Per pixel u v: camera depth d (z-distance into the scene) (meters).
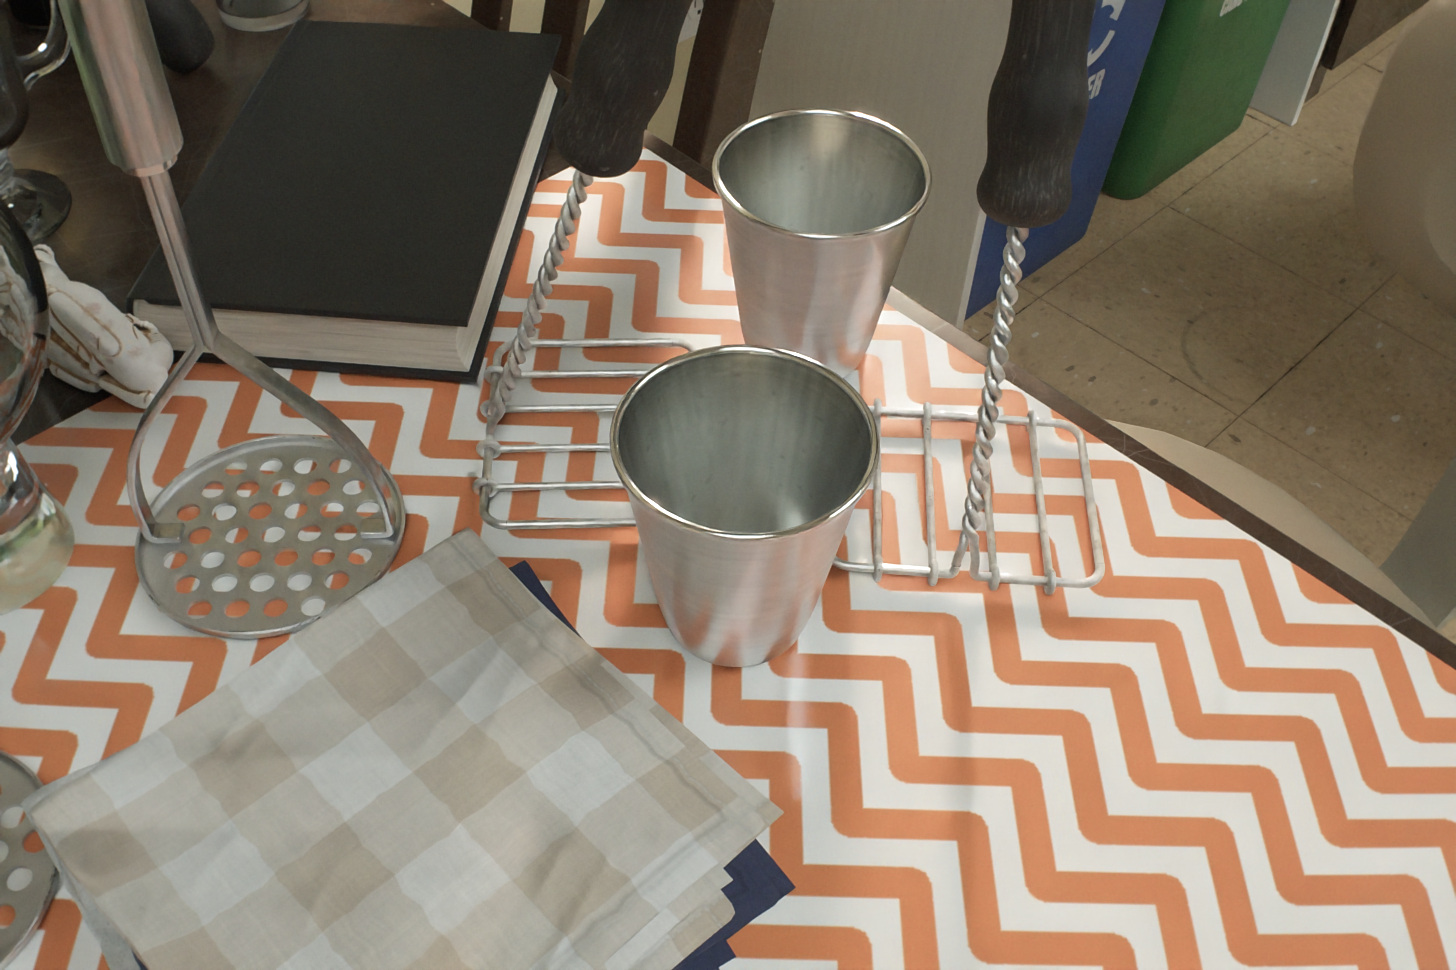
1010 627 0.477
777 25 1.584
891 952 0.395
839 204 0.555
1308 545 0.763
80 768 0.425
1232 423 1.648
